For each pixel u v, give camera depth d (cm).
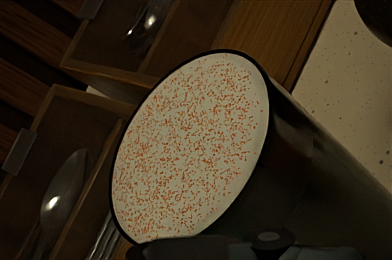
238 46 52.0
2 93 68.1
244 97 34.4
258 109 33.6
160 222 34.6
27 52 70.0
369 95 50.7
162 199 35.1
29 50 68.9
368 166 48.5
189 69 37.7
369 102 50.5
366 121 50.0
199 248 15.4
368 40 52.7
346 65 53.0
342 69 53.1
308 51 55.9
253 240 22.2
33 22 68.6
